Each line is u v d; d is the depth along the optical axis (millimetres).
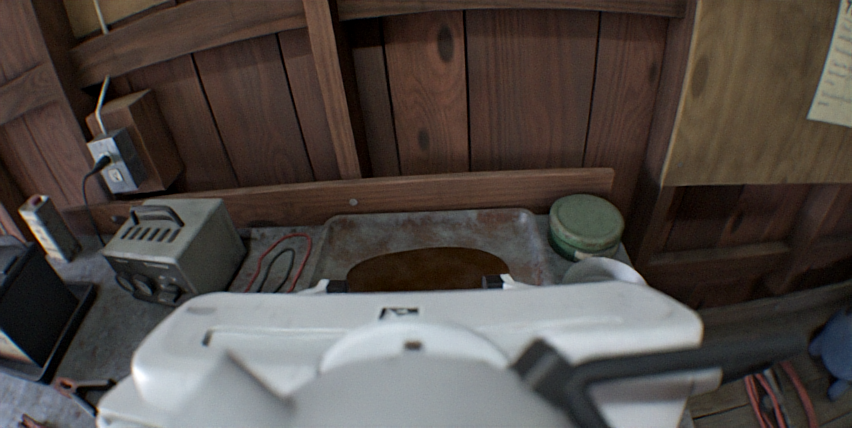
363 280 613
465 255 635
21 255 474
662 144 651
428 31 604
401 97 683
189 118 711
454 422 50
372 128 727
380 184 671
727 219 825
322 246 651
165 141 717
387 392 57
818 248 818
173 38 560
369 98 688
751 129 558
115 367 499
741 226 837
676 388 94
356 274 624
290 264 654
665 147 641
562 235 588
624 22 566
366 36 614
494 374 67
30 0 432
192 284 529
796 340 62
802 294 864
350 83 622
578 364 69
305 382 69
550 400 67
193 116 709
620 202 811
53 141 739
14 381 454
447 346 98
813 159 577
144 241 533
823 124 523
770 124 545
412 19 592
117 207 728
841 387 618
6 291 427
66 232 708
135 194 806
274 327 126
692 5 474
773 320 915
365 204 700
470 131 723
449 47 620
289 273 641
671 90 592
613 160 744
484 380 63
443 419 50
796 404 692
